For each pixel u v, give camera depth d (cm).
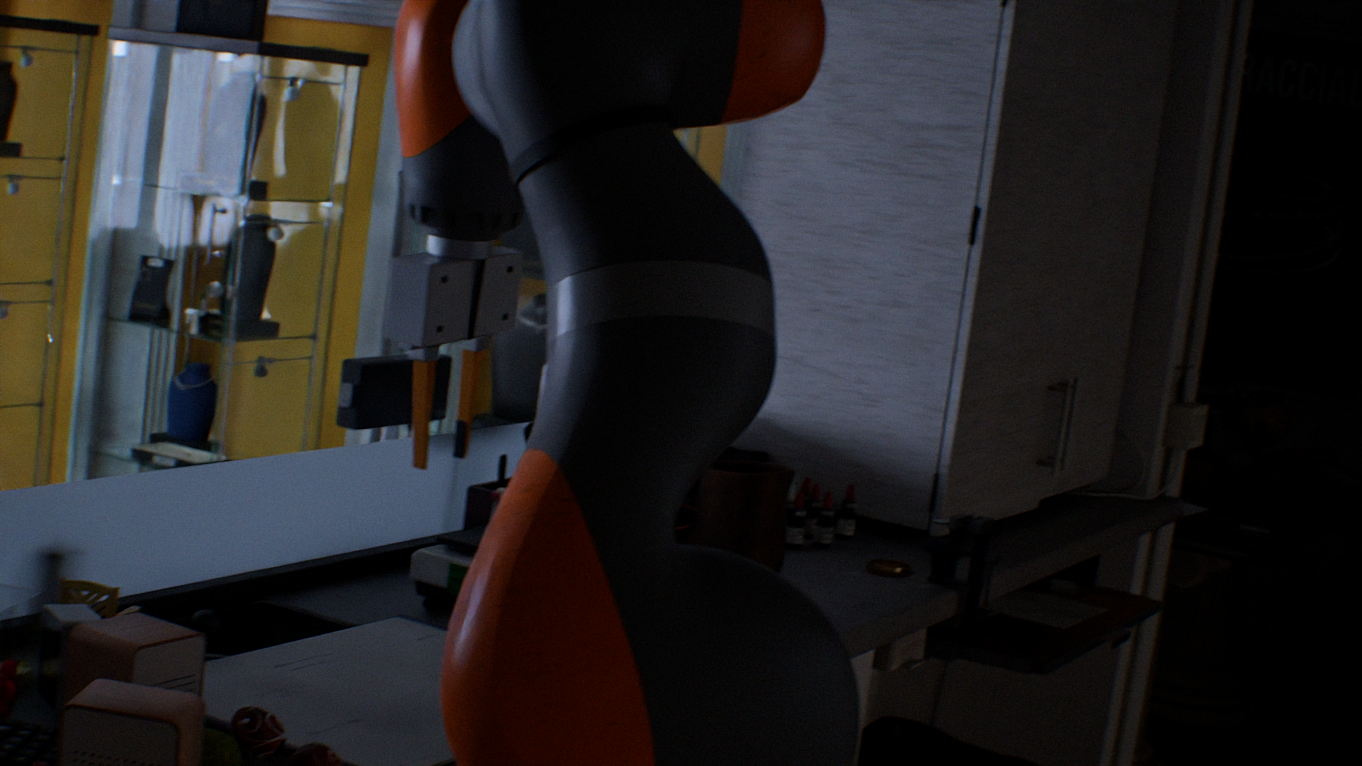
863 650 275.1
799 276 337.4
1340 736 591.2
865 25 329.4
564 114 125.5
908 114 327.0
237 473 244.2
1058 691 417.5
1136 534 384.8
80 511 221.9
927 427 328.9
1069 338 369.4
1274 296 725.9
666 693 115.2
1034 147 334.7
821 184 334.7
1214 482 625.3
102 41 543.5
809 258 336.4
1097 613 356.2
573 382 123.2
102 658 185.9
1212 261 419.2
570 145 125.4
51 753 179.4
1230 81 403.0
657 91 128.2
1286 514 564.6
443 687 119.8
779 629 118.9
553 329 126.9
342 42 507.0
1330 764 571.9
